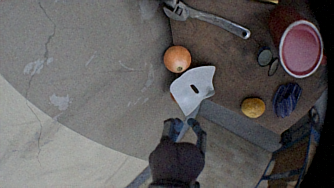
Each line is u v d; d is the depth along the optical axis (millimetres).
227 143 1170
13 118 118
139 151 525
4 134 105
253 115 173
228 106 275
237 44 157
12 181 106
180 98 344
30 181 151
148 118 431
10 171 108
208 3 150
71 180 262
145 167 817
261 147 763
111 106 268
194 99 322
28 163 147
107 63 217
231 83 224
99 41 188
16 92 116
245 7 96
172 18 227
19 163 130
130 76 275
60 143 200
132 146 440
